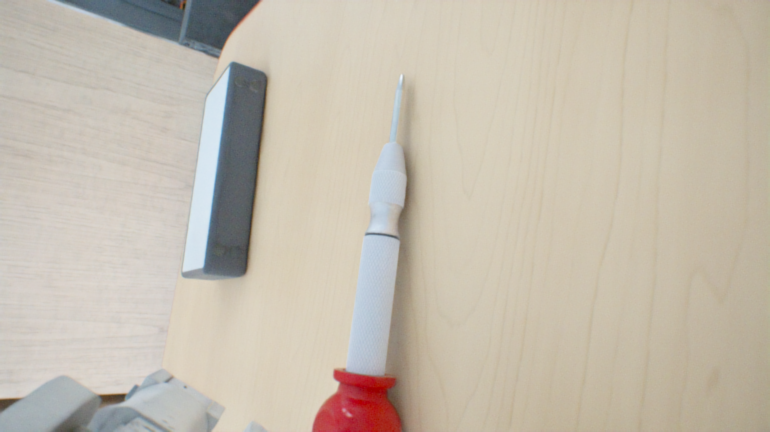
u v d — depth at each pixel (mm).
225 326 326
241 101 320
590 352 104
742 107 87
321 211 229
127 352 517
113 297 508
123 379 516
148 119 522
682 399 87
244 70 325
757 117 85
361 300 155
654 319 94
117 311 510
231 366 302
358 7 231
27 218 464
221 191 303
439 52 169
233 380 295
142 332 525
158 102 527
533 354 116
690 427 86
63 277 482
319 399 200
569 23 123
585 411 102
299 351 224
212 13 1871
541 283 117
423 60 176
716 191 88
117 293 510
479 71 149
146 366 528
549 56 127
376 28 212
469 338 134
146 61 519
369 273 156
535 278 119
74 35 481
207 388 338
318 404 200
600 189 108
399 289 166
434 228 155
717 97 91
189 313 420
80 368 493
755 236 82
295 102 283
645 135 101
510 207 130
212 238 295
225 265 297
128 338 517
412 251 163
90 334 497
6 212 455
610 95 110
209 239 295
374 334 151
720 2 93
